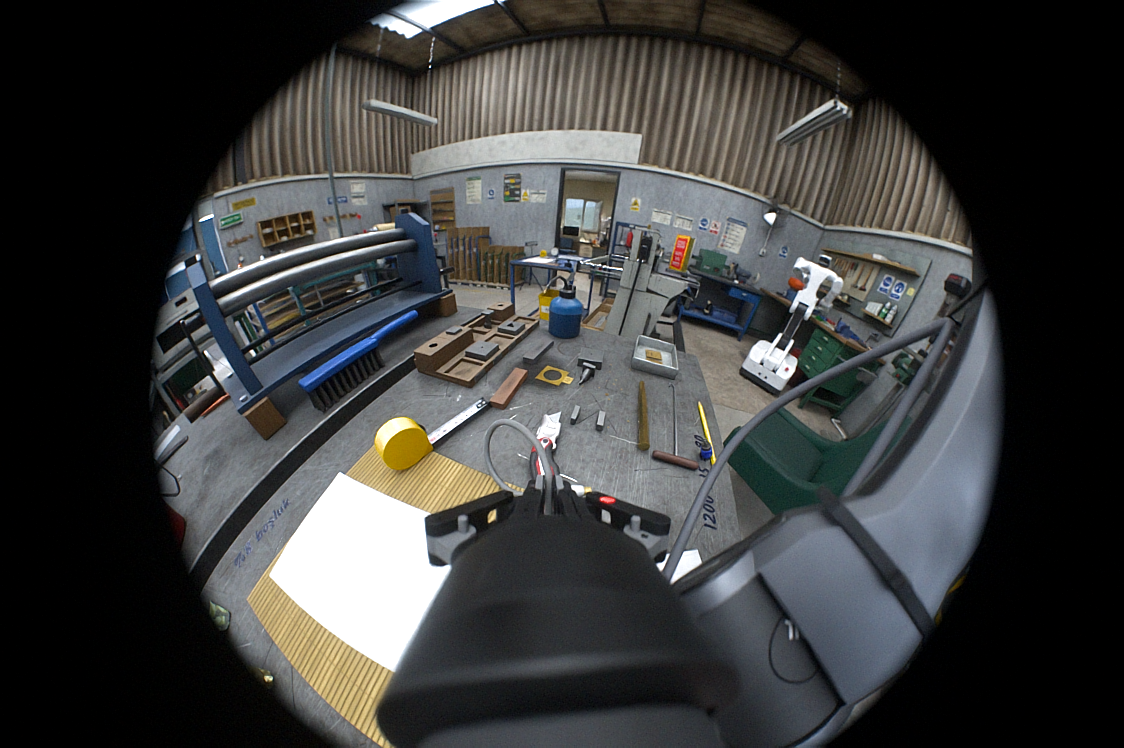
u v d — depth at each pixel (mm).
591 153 2599
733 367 2459
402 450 224
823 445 848
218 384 157
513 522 87
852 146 1249
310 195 1710
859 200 1447
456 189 3295
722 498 263
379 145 2269
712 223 2780
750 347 3124
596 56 1599
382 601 131
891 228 1096
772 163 1974
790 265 2704
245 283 170
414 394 349
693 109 1874
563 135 2488
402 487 222
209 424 179
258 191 993
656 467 297
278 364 255
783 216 2222
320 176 1678
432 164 3017
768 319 3332
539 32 1371
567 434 326
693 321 3602
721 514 246
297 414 265
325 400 283
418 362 378
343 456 235
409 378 379
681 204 2755
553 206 3239
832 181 1733
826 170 1686
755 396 2029
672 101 1865
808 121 930
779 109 1429
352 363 327
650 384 449
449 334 422
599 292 3983
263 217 1234
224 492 127
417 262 513
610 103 2084
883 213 1150
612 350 541
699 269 2917
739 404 1884
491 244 3877
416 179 3231
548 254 2173
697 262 3082
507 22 1091
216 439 169
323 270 285
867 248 1442
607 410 375
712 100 1691
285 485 178
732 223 2680
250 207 999
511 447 297
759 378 2135
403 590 144
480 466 268
